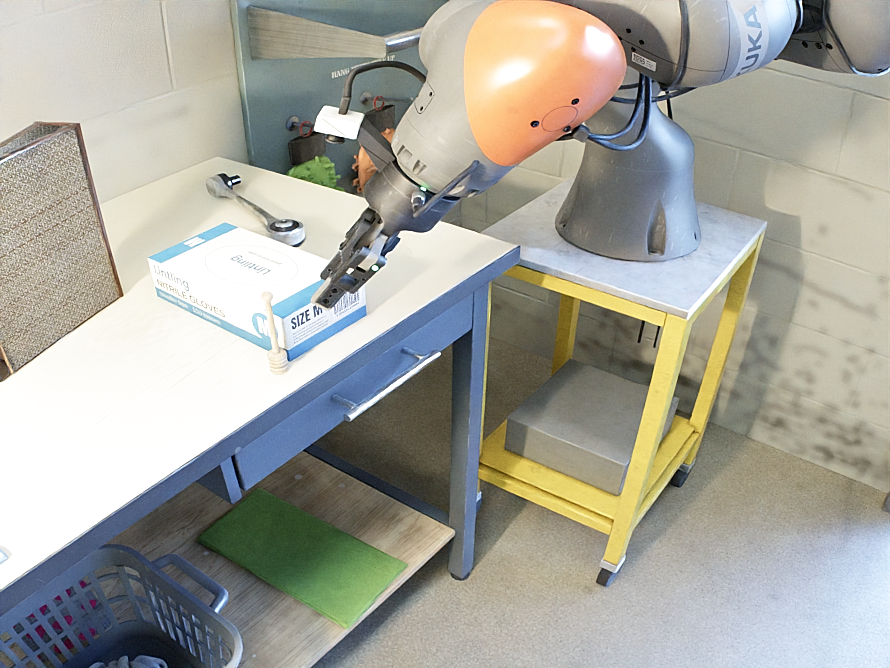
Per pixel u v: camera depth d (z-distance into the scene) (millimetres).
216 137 1360
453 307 1086
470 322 1144
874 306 1572
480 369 1238
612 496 1532
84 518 672
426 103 628
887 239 1473
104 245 920
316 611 1344
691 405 2036
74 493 697
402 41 1164
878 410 1700
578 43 557
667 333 1155
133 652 1247
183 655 1235
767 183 1571
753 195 1607
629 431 1546
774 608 1538
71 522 667
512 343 2301
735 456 1923
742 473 1873
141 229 1136
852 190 1463
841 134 1411
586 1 647
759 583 1594
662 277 1189
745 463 1901
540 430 1548
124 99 1169
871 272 1536
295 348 864
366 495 1579
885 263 1505
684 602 1561
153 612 1227
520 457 1623
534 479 1572
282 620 1326
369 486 1600
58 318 887
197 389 827
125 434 766
